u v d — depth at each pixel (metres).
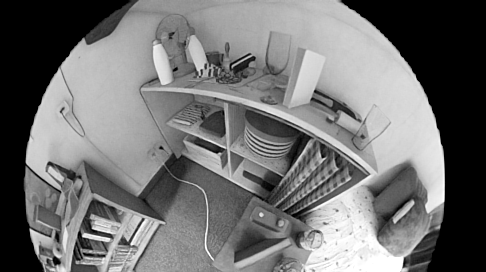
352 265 0.404
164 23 0.177
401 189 0.291
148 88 0.458
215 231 0.914
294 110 0.307
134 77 0.411
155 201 1.008
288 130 0.537
